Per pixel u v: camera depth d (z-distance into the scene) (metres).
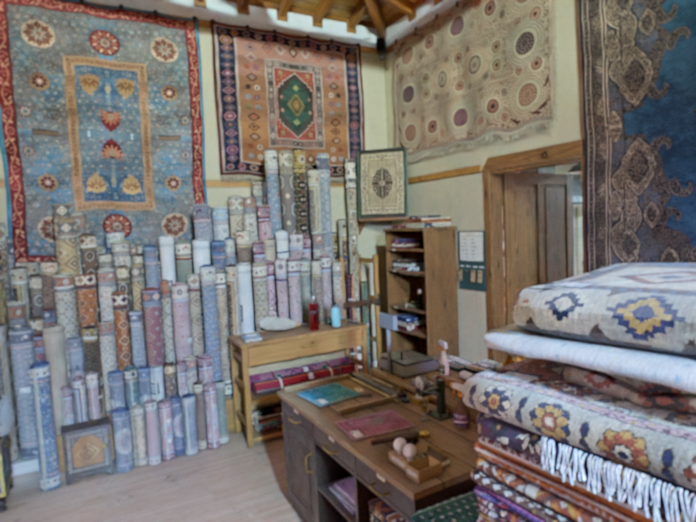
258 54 5.377
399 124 5.968
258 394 4.278
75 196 4.566
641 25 3.376
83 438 3.687
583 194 3.923
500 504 1.124
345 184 5.860
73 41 4.491
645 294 0.881
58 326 3.821
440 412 2.627
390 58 6.121
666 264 1.171
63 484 3.659
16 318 3.941
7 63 4.243
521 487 1.066
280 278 4.723
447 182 5.366
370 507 2.320
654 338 0.822
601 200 3.750
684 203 3.249
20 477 3.792
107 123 4.637
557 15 4.022
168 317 4.302
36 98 4.366
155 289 4.165
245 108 5.325
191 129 5.036
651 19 3.314
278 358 4.262
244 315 4.594
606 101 3.643
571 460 0.910
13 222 4.323
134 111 4.779
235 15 5.280
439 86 5.287
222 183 5.262
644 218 3.488
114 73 4.663
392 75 6.111
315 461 2.760
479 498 1.187
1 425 3.306
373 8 5.585
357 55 6.004
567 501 0.981
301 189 5.238
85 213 4.604
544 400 0.992
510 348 1.063
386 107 6.277
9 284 4.098
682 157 3.236
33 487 3.630
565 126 4.039
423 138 5.575
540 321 1.027
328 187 5.415
